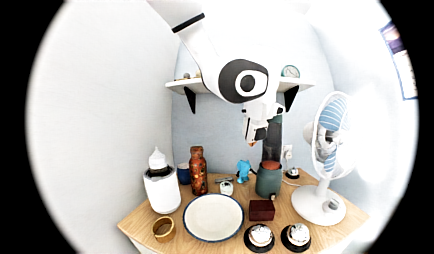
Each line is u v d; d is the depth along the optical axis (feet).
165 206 0.659
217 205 0.876
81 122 0.338
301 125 1.627
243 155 1.741
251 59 0.494
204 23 1.931
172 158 1.787
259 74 0.484
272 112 0.737
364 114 0.778
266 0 1.525
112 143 0.638
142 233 0.368
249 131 0.902
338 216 0.282
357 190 0.634
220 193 1.121
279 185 0.922
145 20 0.788
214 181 1.381
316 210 0.473
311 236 0.290
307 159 1.579
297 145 1.624
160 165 0.775
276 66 0.549
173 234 0.446
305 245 0.234
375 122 0.543
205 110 1.841
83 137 0.348
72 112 0.260
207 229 0.553
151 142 1.254
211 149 1.807
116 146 0.681
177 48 1.846
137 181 0.865
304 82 1.126
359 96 0.861
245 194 1.072
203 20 1.940
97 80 0.453
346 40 0.788
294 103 1.657
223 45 1.848
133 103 0.939
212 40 1.881
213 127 1.815
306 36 1.618
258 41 1.766
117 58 0.611
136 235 0.325
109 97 0.609
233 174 1.650
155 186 0.653
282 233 0.417
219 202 0.924
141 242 0.287
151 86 1.246
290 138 1.649
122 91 0.763
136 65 0.900
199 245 0.397
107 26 0.358
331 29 1.025
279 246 0.320
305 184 0.993
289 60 1.681
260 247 0.339
